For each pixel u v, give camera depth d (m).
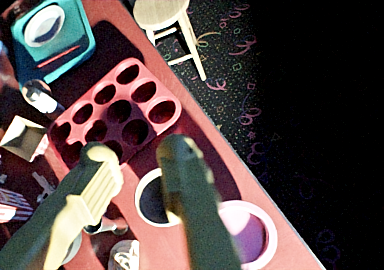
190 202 0.083
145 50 0.626
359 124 1.047
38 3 0.830
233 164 0.465
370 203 0.958
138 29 0.655
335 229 0.975
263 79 1.258
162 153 0.108
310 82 1.170
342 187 1.006
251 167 1.157
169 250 0.463
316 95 1.143
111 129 0.529
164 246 0.468
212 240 0.068
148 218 0.401
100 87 0.586
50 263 0.086
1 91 0.799
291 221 1.037
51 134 0.596
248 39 1.354
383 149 0.992
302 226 1.017
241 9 1.425
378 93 1.054
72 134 0.565
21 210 0.572
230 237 0.068
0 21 0.925
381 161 0.983
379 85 1.061
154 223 0.386
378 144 1.003
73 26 0.753
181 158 0.104
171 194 0.089
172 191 0.088
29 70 0.771
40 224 0.089
